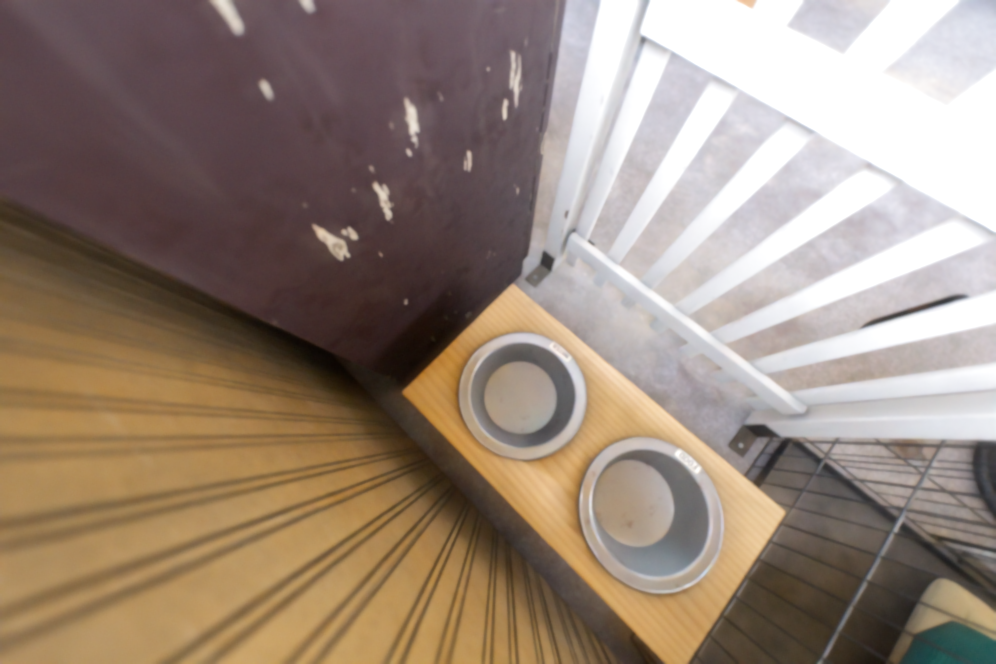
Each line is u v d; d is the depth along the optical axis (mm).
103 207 190
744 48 323
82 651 121
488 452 510
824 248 931
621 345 862
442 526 499
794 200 978
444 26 269
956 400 438
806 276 907
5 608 116
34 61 143
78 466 170
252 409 345
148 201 204
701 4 321
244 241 266
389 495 439
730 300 891
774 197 982
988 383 399
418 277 512
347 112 257
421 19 251
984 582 669
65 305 255
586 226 723
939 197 303
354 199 319
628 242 666
